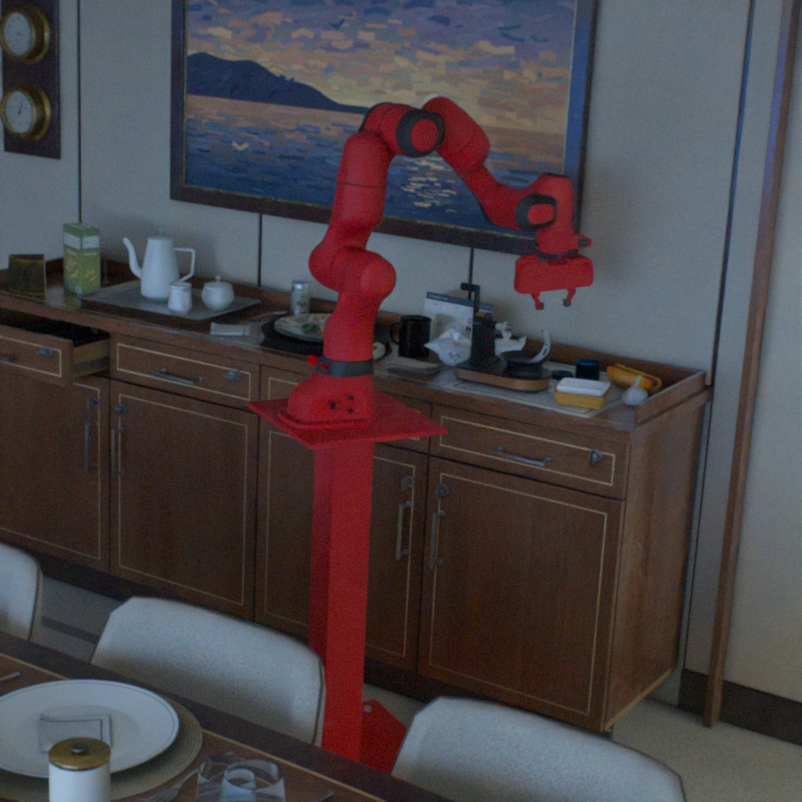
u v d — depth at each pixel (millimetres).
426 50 4246
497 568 3938
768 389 3944
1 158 5207
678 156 3945
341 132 4446
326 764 2384
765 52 3774
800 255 3830
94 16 4868
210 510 4414
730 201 3905
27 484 4792
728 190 3894
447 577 4026
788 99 3754
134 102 4853
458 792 2454
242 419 4283
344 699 3799
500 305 4307
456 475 3947
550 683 3924
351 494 3655
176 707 2530
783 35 3684
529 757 2392
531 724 2403
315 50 4436
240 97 4609
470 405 3865
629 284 4088
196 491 4427
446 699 2467
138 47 4800
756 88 3803
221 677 2697
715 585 4134
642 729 4143
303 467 4204
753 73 3800
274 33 4499
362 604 3750
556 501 3807
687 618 4211
